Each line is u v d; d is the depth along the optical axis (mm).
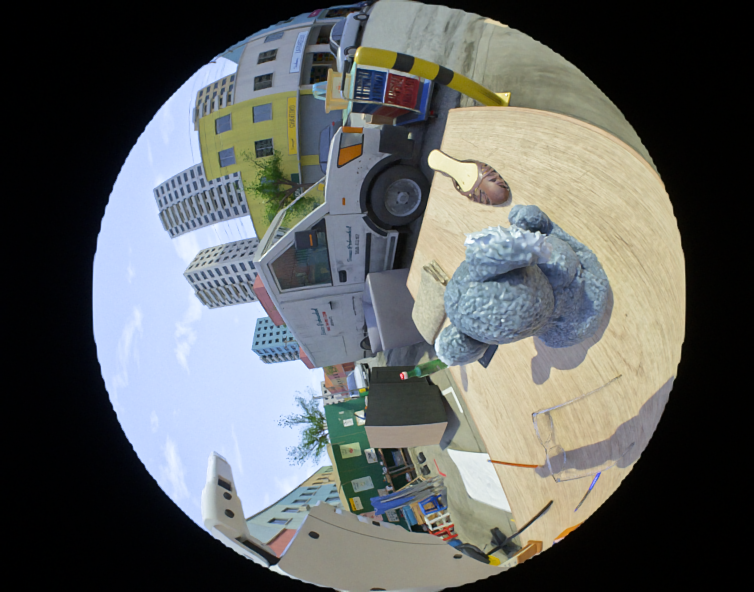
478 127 211
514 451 224
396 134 988
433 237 451
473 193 262
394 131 966
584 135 64
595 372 114
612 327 98
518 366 242
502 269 94
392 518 2491
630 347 70
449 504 1660
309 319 2250
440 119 1052
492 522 710
